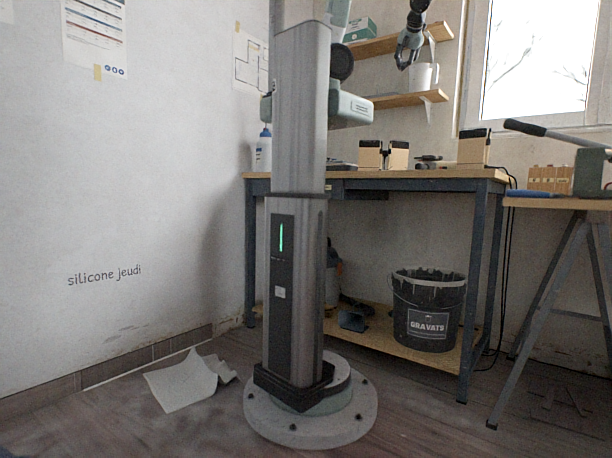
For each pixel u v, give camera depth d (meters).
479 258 1.184
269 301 1.117
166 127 1.447
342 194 1.478
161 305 1.513
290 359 1.069
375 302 2.029
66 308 1.213
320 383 1.088
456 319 1.397
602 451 1.044
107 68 1.239
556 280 0.992
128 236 1.364
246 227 1.885
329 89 1.082
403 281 1.403
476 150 1.211
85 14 1.167
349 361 1.560
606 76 1.429
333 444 1.019
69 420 1.115
